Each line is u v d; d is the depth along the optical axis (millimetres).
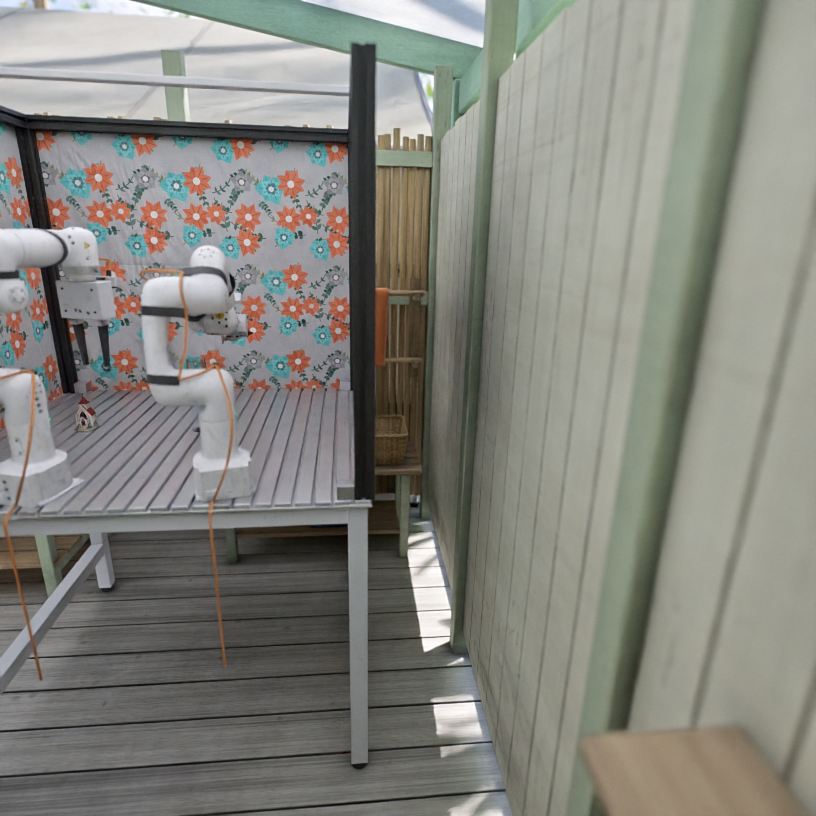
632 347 715
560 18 953
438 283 2353
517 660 1239
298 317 1993
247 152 1806
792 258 453
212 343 1987
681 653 613
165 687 1747
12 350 1652
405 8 2029
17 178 1689
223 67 3271
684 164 551
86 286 1292
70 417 1708
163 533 2617
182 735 1584
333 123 2669
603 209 795
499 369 1373
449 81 2193
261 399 1949
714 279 551
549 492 1026
